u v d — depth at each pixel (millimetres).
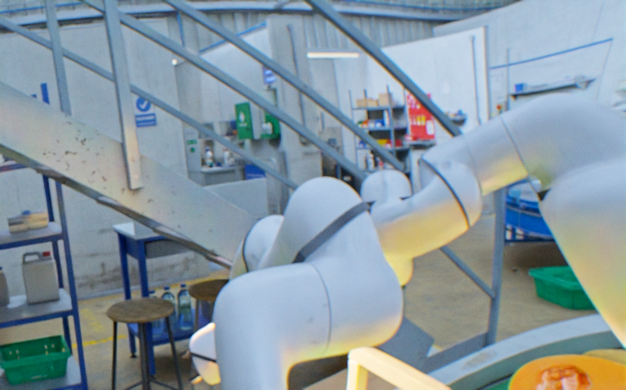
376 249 381
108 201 2326
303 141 4704
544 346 769
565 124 387
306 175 4828
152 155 4679
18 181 4633
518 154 430
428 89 5830
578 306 2414
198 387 2824
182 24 7792
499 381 778
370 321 363
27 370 2935
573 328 798
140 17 7725
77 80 4507
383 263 374
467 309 2833
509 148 423
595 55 5669
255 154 5970
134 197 1836
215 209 1867
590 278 349
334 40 7989
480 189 455
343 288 369
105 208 4736
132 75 4532
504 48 6619
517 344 791
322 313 368
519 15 6325
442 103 5617
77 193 4692
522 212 2955
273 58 4656
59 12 7473
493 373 766
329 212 409
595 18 5645
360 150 7832
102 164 1806
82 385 2853
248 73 5709
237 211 1875
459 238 4448
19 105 1748
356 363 751
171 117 4627
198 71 7036
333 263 388
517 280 3038
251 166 5455
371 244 383
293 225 445
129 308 2348
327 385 1937
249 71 5674
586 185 347
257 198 2844
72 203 4706
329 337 372
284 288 381
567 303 2448
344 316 365
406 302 3259
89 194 2556
